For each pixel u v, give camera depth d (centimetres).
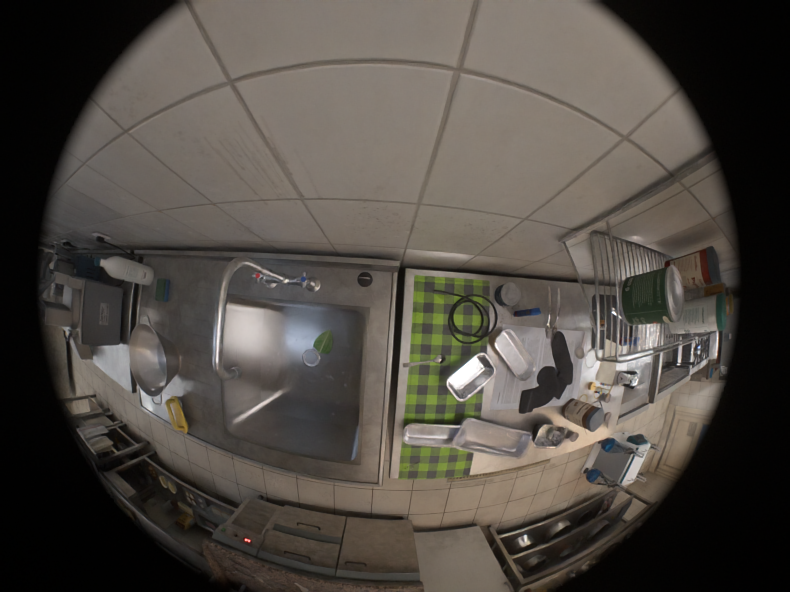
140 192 28.3
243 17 7.2
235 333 77.0
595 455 132.3
